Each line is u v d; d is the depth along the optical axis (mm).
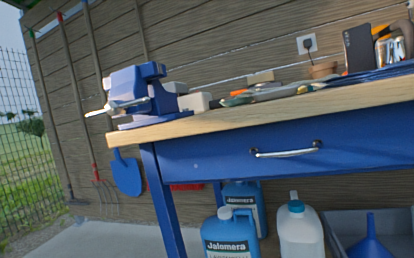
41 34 1423
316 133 348
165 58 1091
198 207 1191
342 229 686
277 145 377
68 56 1271
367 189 849
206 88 1038
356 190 867
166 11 1039
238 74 967
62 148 1572
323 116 339
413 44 403
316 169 359
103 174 1443
